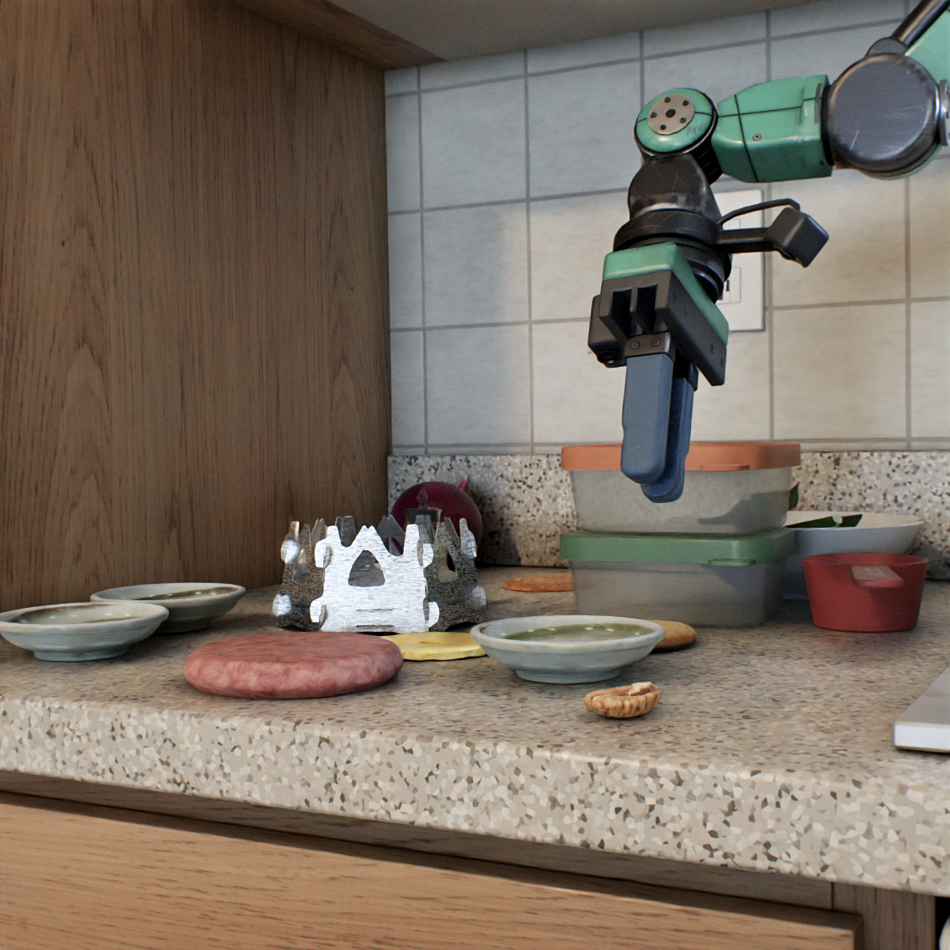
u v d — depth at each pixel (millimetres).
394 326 1260
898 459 1046
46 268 874
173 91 985
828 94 626
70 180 893
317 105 1153
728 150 653
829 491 1071
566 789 513
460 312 1228
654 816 497
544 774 517
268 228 1090
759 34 1093
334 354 1178
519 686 641
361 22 1103
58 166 883
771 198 1095
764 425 1106
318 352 1155
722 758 495
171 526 984
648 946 532
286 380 1113
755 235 617
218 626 861
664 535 839
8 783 716
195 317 1008
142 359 956
